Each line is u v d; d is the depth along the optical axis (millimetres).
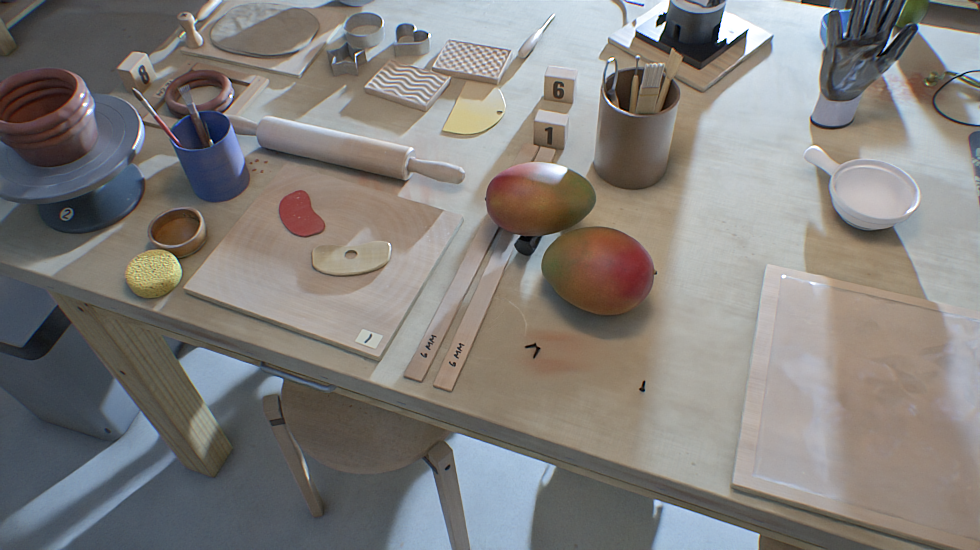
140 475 1747
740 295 1040
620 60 1362
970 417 907
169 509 1696
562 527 1647
